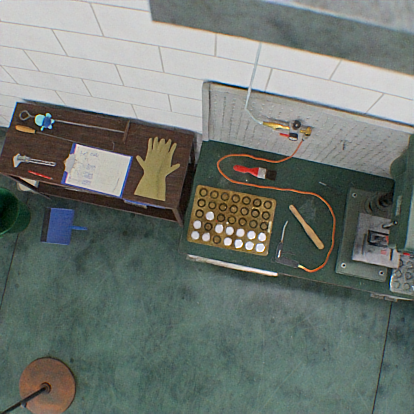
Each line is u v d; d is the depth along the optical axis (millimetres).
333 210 2181
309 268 2135
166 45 1443
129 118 2269
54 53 1662
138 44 1473
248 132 2014
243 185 2199
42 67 1820
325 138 1876
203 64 1525
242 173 2209
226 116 1878
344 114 1610
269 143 2101
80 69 1770
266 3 303
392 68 347
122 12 1291
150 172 2195
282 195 2192
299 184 2201
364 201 2140
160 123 2249
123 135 2239
